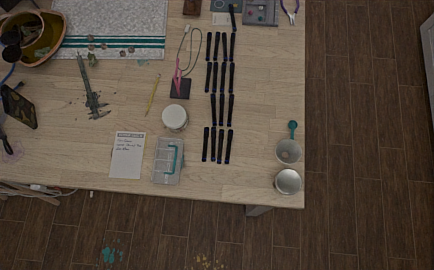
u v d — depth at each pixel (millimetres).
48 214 1718
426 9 2136
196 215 1710
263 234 1676
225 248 1655
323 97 1931
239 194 856
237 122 923
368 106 1909
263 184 864
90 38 1004
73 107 943
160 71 980
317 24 2104
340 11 2136
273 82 965
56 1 1065
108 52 998
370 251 1645
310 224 1691
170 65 987
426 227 1681
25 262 1640
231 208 1721
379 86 1952
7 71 984
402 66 1996
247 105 941
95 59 972
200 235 1677
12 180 874
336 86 1955
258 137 908
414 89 1944
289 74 973
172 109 868
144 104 944
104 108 941
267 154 891
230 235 1676
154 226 1693
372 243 1657
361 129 1862
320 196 1738
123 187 864
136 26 1029
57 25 1020
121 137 910
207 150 897
